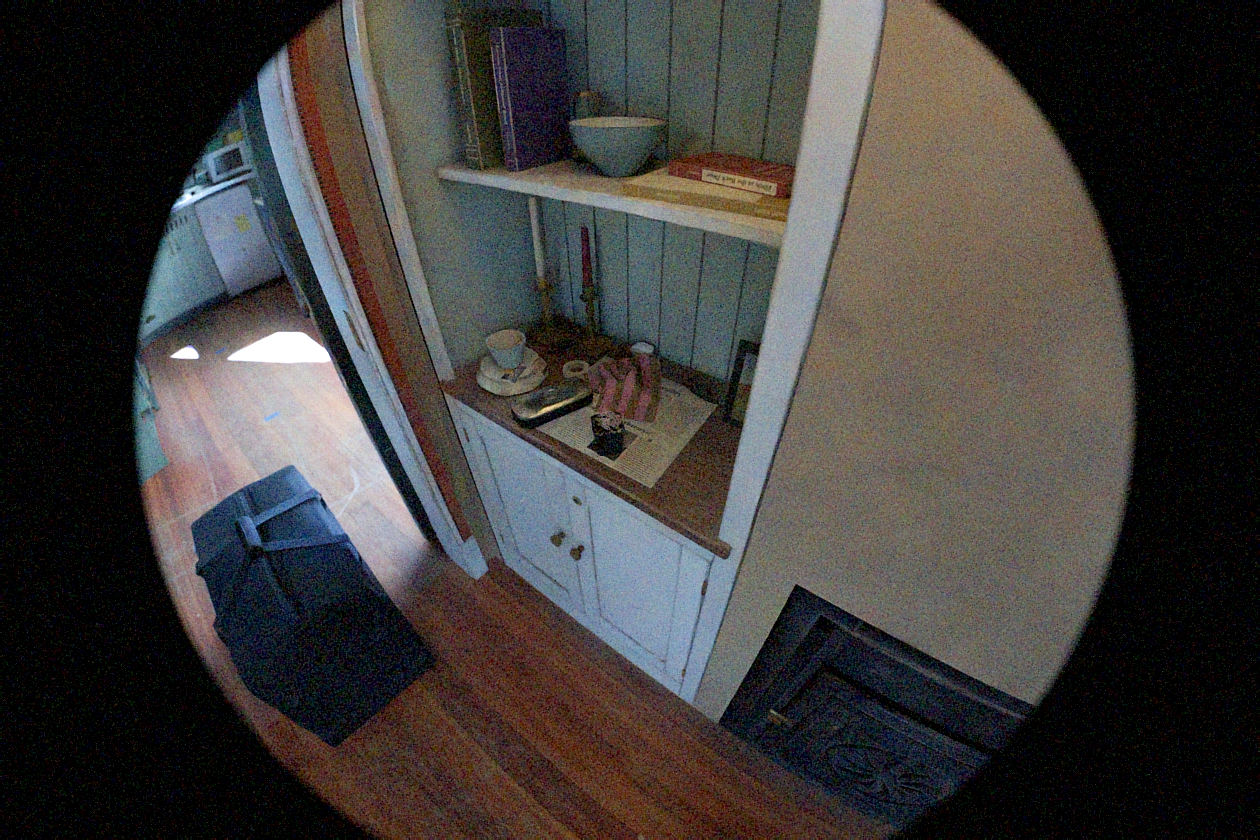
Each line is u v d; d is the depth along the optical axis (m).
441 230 0.825
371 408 1.154
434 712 1.118
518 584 1.429
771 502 0.542
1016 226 0.258
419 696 1.148
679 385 0.945
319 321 0.955
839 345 0.384
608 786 0.999
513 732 1.091
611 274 0.993
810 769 0.939
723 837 0.905
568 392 0.869
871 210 0.311
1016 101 0.217
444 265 0.862
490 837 0.894
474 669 1.216
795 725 0.823
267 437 1.948
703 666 0.952
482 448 1.042
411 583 1.419
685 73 0.664
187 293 2.804
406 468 1.177
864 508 0.460
